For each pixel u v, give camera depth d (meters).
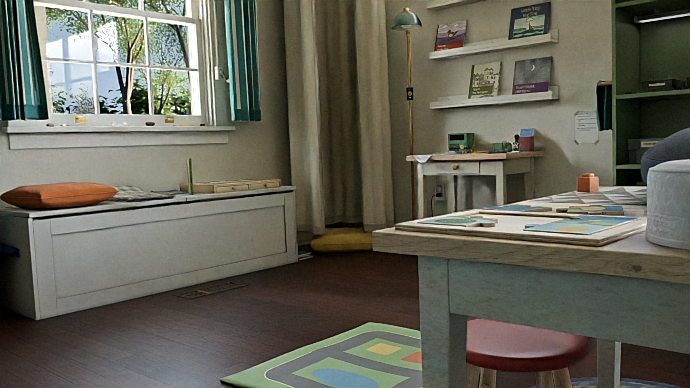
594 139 3.387
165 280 3.055
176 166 3.622
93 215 2.778
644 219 0.828
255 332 2.312
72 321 2.569
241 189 3.429
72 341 2.290
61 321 2.576
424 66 4.079
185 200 3.114
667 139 1.090
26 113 2.789
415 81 4.136
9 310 2.799
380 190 3.909
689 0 2.819
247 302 2.772
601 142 3.365
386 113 4.035
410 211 4.254
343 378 1.803
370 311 2.540
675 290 0.666
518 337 1.161
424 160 3.532
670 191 0.665
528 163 3.512
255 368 1.902
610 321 0.715
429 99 4.075
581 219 0.841
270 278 3.267
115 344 2.233
